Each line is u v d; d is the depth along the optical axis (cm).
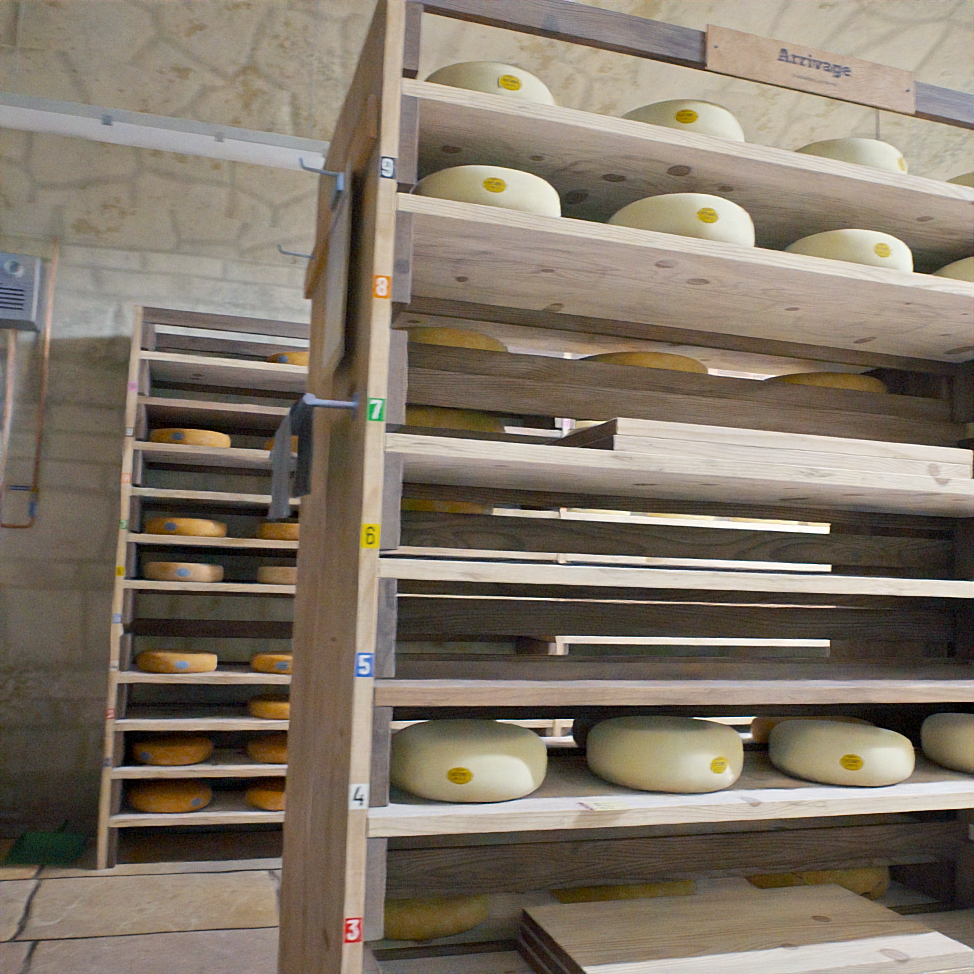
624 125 151.3
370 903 130.0
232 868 330.2
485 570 138.8
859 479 159.0
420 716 179.9
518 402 186.5
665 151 156.4
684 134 154.4
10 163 352.9
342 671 142.3
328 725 153.4
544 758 148.9
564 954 156.3
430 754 140.9
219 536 352.8
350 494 145.2
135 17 315.4
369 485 134.0
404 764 143.0
